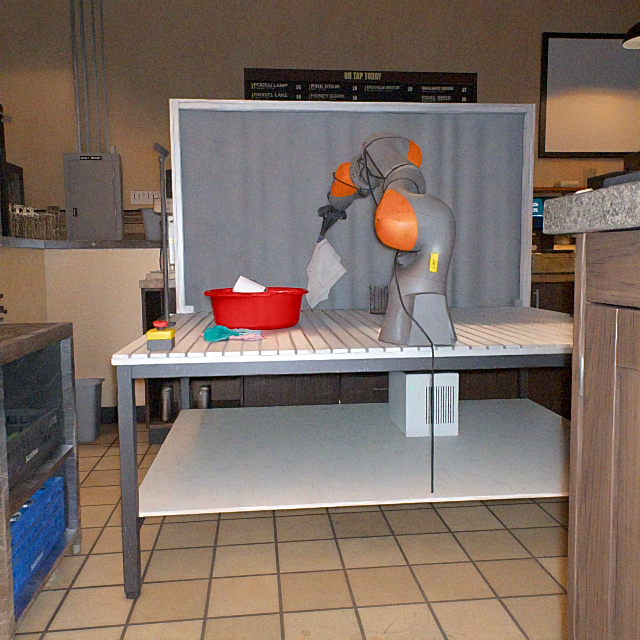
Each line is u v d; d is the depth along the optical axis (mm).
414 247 1797
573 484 793
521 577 1812
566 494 1859
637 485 674
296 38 6090
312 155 2938
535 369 3250
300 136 2928
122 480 1685
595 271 732
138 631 1570
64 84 5896
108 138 5879
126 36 5918
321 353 1697
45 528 1788
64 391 1933
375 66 6198
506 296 3084
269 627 1578
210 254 2923
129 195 6051
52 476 1965
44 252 3437
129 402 1667
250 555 1957
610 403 707
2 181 2873
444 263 1788
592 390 743
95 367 3524
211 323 2531
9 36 5808
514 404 2961
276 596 1720
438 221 1758
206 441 2407
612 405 703
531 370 3248
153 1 5916
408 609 1652
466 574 1830
